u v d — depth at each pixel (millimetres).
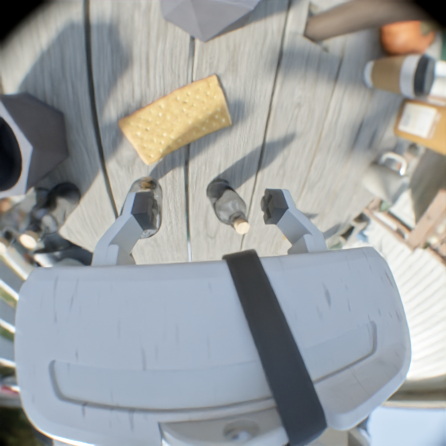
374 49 122
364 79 160
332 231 444
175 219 249
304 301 57
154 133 155
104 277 51
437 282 1034
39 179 97
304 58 133
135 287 51
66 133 114
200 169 210
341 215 405
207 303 53
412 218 1286
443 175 873
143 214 76
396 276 1531
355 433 138
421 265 1220
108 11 54
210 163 209
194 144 184
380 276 66
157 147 167
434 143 173
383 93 181
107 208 194
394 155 240
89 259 829
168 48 99
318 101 181
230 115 171
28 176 80
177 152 184
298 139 219
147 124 145
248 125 187
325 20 84
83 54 72
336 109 194
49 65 63
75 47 64
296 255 67
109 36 71
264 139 213
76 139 124
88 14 51
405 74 97
